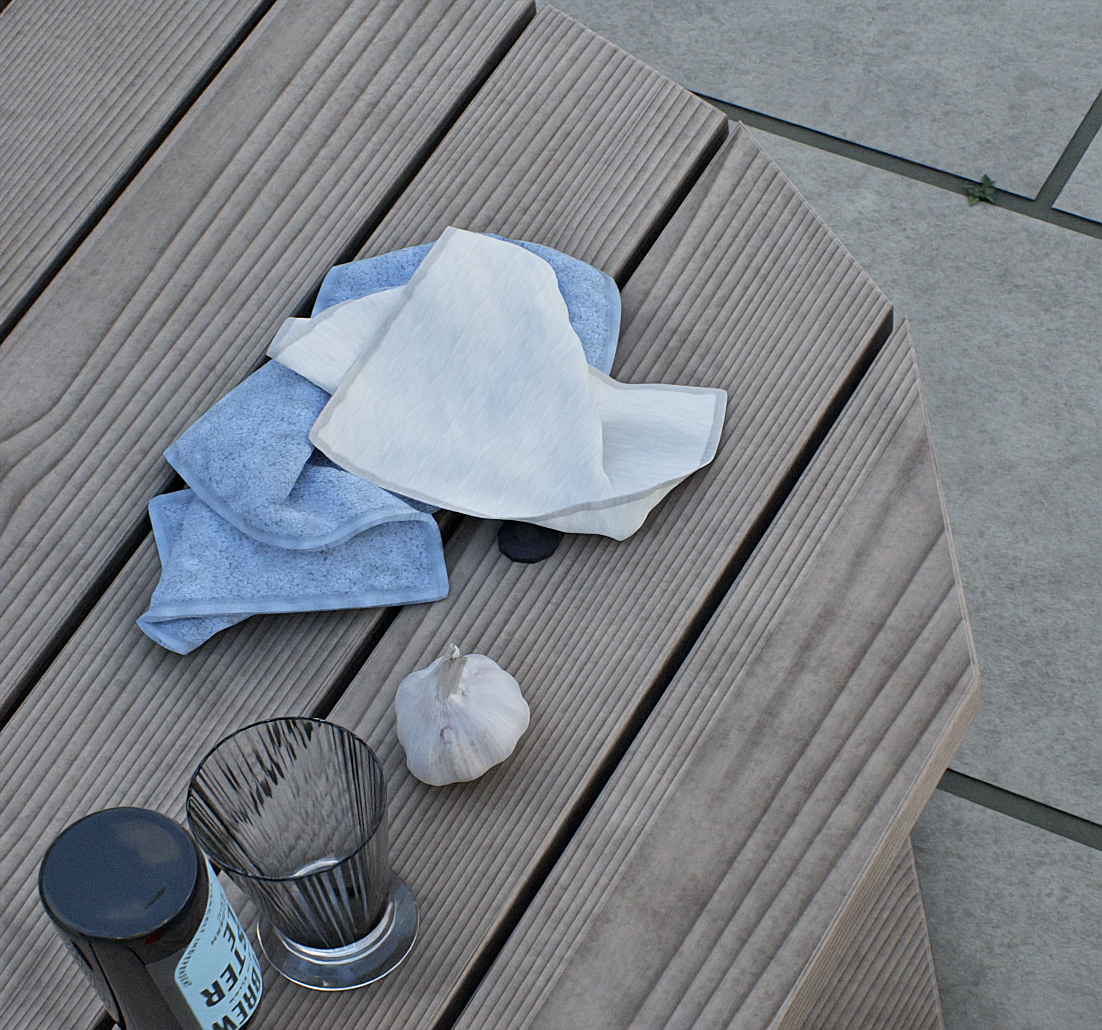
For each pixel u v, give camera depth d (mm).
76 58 1529
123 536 1375
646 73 1494
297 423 1350
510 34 1520
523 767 1296
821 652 1314
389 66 1509
